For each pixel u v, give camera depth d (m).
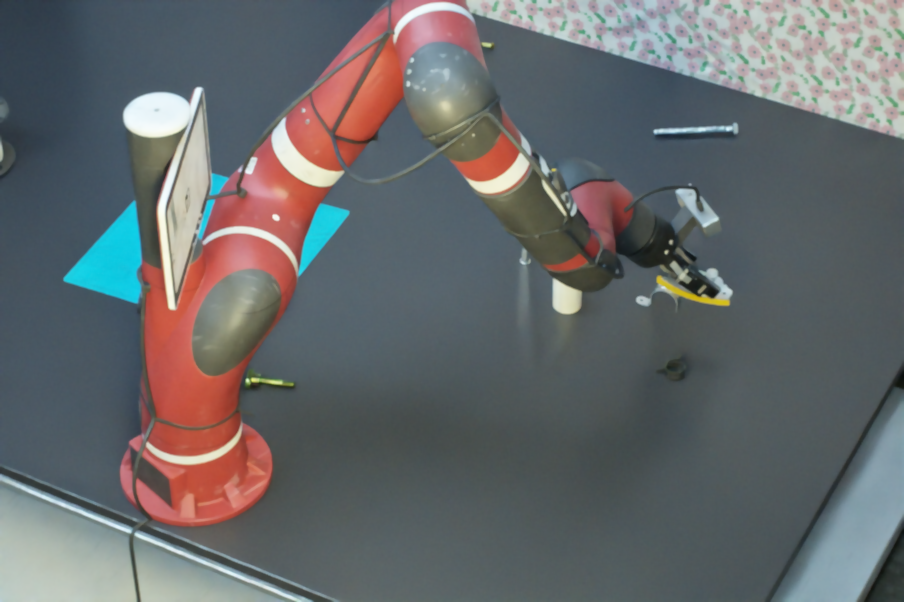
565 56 4.040
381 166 3.810
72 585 3.777
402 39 2.922
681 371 3.408
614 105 3.930
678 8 3.922
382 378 3.427
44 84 3.997
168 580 3.784
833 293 3.558
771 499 3.231
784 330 3.496
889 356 3.449
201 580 3.783
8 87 3.992
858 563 3.793
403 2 2.950
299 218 3.145
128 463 3.278
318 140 3.076
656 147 3.841
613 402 3.382
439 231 3.682
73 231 3.694
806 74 3.873
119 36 4.103
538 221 3.014
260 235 3.070
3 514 3.899
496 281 3.589
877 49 3.776
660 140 3.855
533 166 2.854
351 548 3.171
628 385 3.409
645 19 3.968
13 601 3.752
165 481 3.191
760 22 3.857
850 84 3.842
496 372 3.434
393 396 3.397
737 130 3.855
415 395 3.399
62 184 3.785
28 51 4.073
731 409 3.368
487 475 3.273
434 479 3.269
